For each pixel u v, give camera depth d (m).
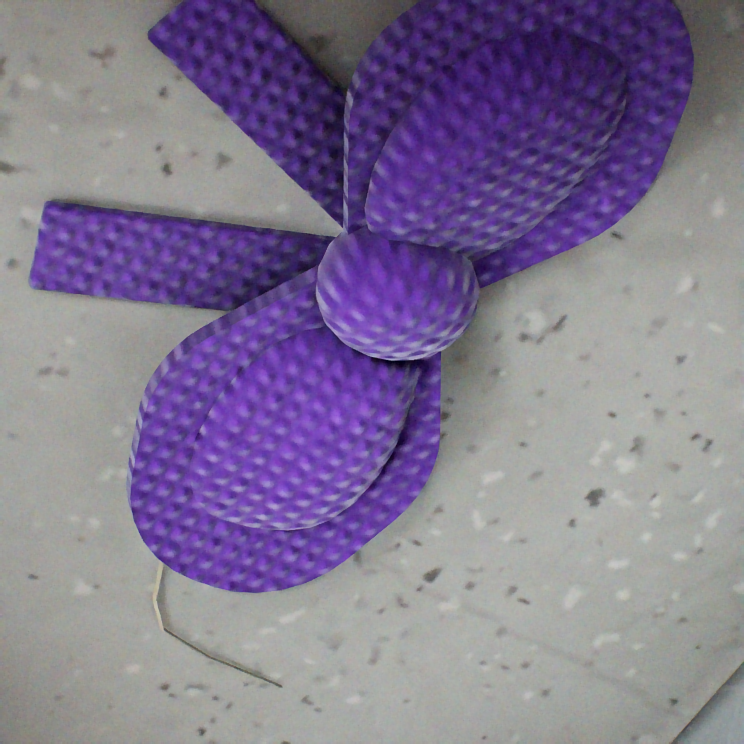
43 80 0.137
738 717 0.177
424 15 0.133
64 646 0.166
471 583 0.172
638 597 0.177
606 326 0.159
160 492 0.151
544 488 0.167
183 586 0.165
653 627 0.179
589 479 0.168
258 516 0.153
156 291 0.147
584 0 0.134
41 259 0.143
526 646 0.178
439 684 0.178
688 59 0.138
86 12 0.135
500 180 0.139
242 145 0.143
